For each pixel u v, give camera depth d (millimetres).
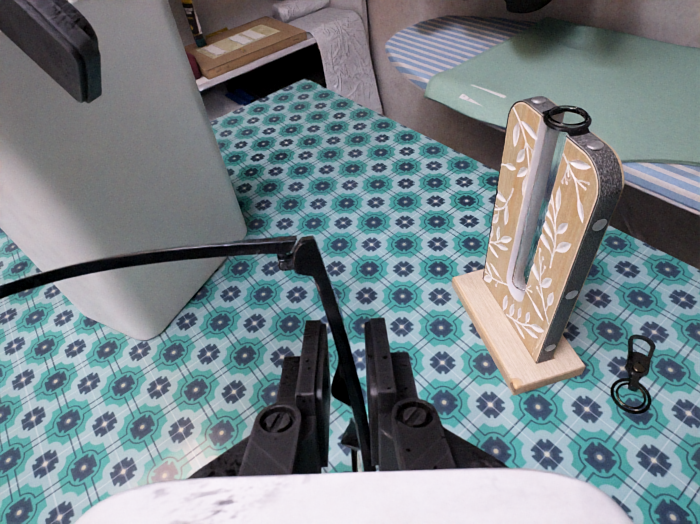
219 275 601
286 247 116
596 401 422
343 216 655
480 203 638
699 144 588
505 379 445
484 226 605
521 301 436
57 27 118
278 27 1390
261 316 543
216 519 72
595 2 897
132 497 77
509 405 430
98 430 463
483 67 817
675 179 553
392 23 1388
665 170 566
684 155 574
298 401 118
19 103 327
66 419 476
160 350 526
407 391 128
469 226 608
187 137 489
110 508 75
